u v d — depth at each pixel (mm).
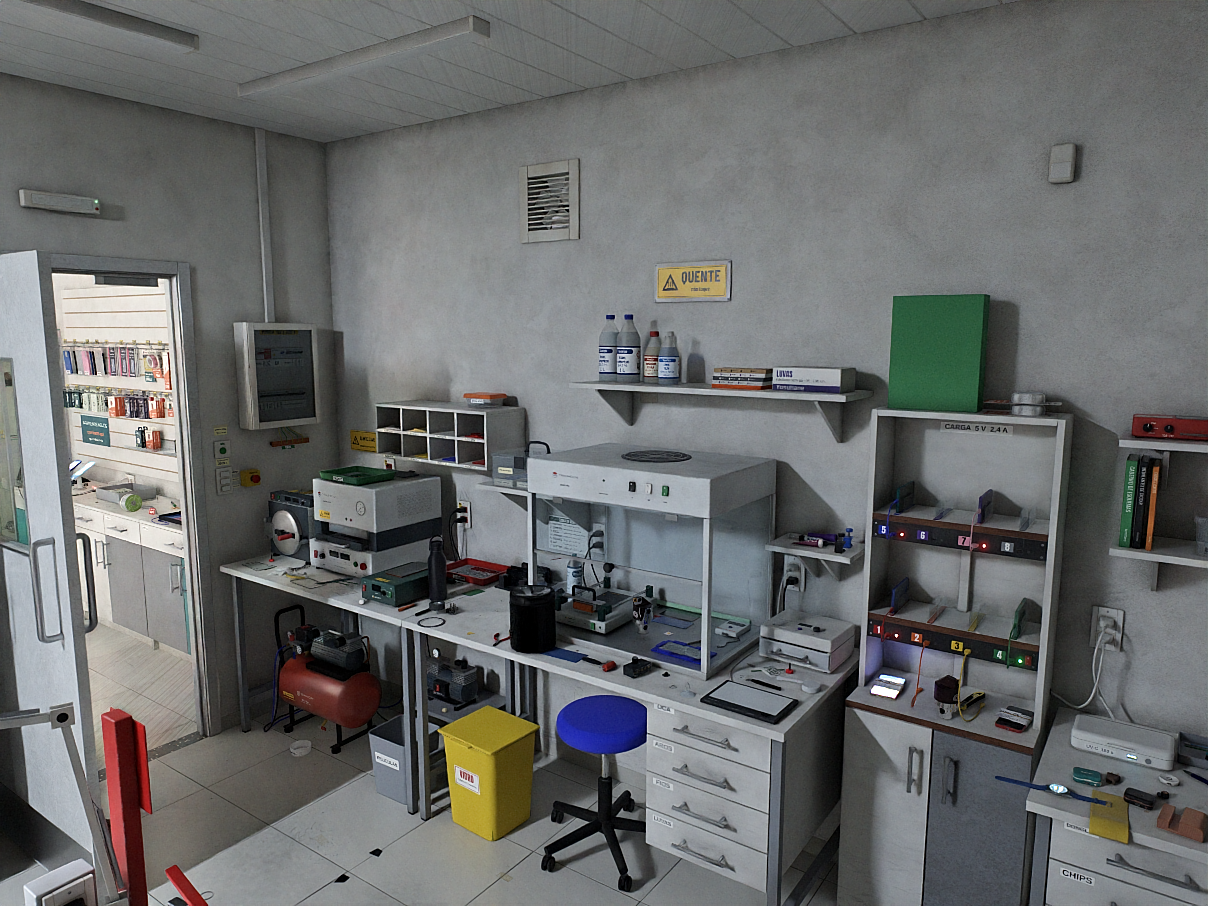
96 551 4943
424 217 3676
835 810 2864
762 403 2844
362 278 3963
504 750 2967
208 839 3014
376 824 3108
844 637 2600
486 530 3681
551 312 3327
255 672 3938
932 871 2362
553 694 3563
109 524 4885
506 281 3445
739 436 2909
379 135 3781
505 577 3374
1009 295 2365
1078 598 2353
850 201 2592
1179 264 2130
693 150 2883
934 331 2361
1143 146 2144
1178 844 1764
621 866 2723
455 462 3429
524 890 2743
